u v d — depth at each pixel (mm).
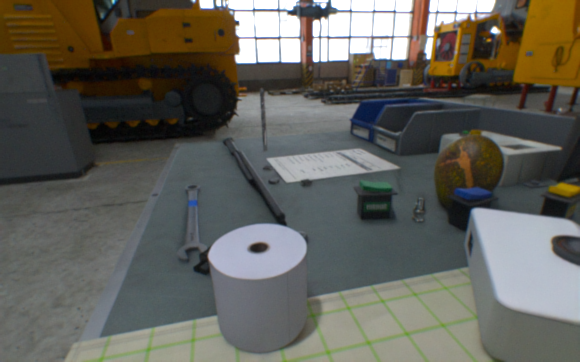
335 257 292
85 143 3504
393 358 188
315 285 255
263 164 582
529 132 577
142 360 192
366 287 249
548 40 4144
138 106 4786
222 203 417
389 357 189
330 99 9148
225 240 214
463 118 606
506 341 176
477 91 10239
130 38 4433
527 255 214
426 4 14813
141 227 357
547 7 4111
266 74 14948
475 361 185
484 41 10467
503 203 393
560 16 3972
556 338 164
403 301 233
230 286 180
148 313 230
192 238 321
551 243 216
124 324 221
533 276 193
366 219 362
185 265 286
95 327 218
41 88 2919
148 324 220
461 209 327
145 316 228
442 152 383
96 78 4602
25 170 3128
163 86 5294
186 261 288
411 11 15517
